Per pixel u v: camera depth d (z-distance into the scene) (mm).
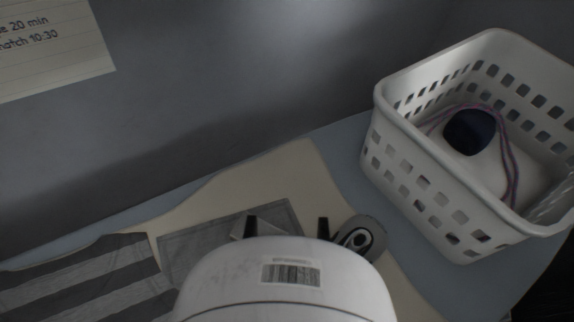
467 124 543
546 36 627
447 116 584
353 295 99
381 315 99
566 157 543
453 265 459
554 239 498
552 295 562
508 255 475
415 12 697
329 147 561
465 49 523
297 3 516
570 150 536
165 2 408
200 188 490
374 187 522
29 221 550
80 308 383
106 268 411
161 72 476
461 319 418
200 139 627
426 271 450
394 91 471
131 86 467
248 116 653
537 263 472
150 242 437
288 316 89
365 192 515
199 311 96
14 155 449
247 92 602
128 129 520
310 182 515
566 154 543
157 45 443
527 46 530
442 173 393
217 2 444
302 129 798
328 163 541
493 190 537
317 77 680
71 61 399
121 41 414
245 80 577
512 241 369
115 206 638
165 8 413
